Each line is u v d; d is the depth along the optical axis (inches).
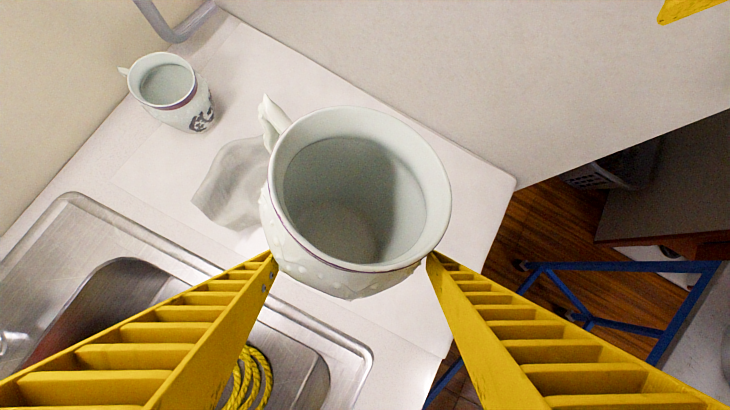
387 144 5.37
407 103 17.93
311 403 16.90
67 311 14.15
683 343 23.79
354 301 16.06
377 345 15.84
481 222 17.90
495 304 3.74
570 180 60.43
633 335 57.41
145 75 13.99
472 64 13.13
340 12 14.12
